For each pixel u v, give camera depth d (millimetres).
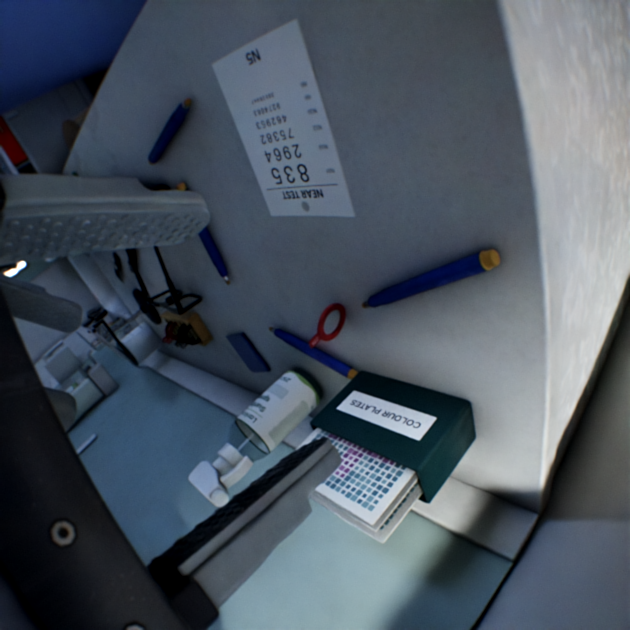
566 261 243
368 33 150
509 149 157
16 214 69
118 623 54
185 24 204
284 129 237
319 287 360
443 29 129
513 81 130
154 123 321
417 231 238
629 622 269
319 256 325
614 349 494
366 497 306
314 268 343
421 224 231
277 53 188
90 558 54
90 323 754
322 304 377
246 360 624
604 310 395
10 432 50
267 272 401
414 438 320
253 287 446
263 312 475
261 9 168
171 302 584
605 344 453
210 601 79
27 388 54
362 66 168
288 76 198
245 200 331
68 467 56
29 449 52
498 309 239
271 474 122
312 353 441
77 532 54
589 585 309
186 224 121
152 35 228
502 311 238
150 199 101
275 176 281
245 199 330
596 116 239
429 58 145
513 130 148
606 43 235
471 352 285
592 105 227
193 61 230
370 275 301
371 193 238
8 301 190
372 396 378
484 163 172
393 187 223
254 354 582
